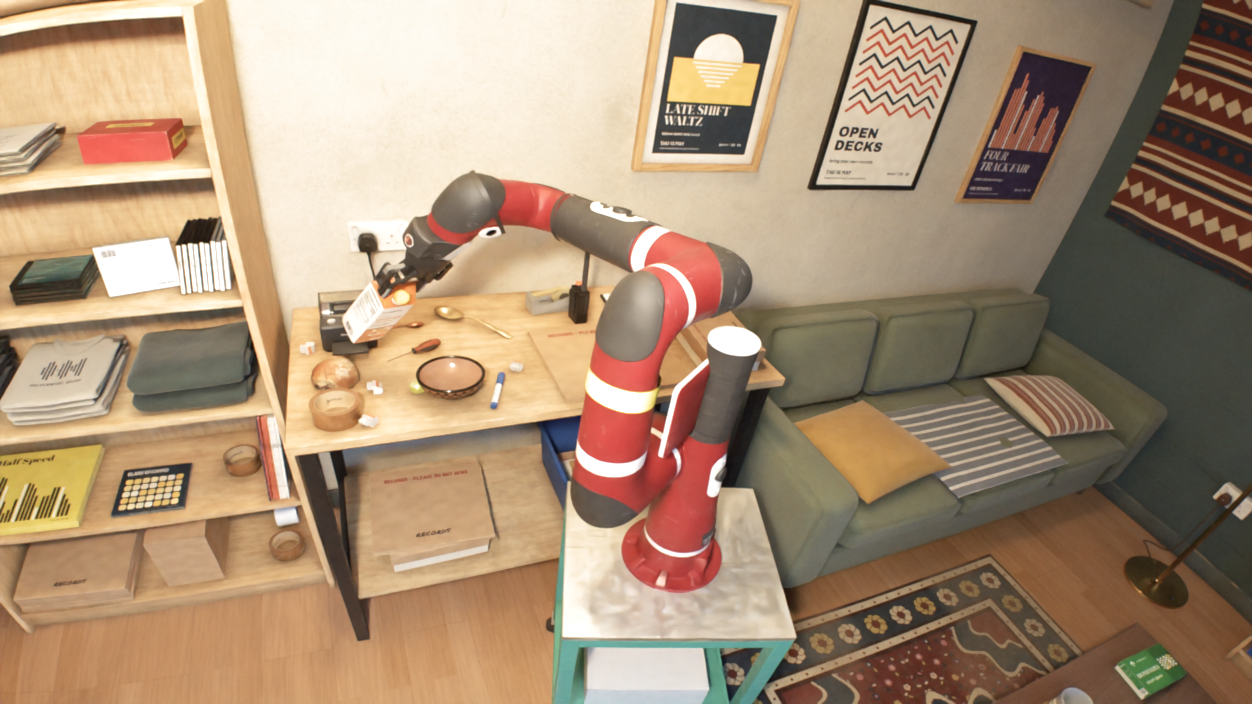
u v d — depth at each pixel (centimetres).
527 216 106.8
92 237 133.5
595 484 94.1
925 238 239.6
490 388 145.1
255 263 132.9
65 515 142.4
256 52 126.3
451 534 176.6
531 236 179.2
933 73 190.8
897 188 215.5
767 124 180.7
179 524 164.1
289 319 168.3
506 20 141.1
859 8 169.3
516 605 192.5
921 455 197.9
